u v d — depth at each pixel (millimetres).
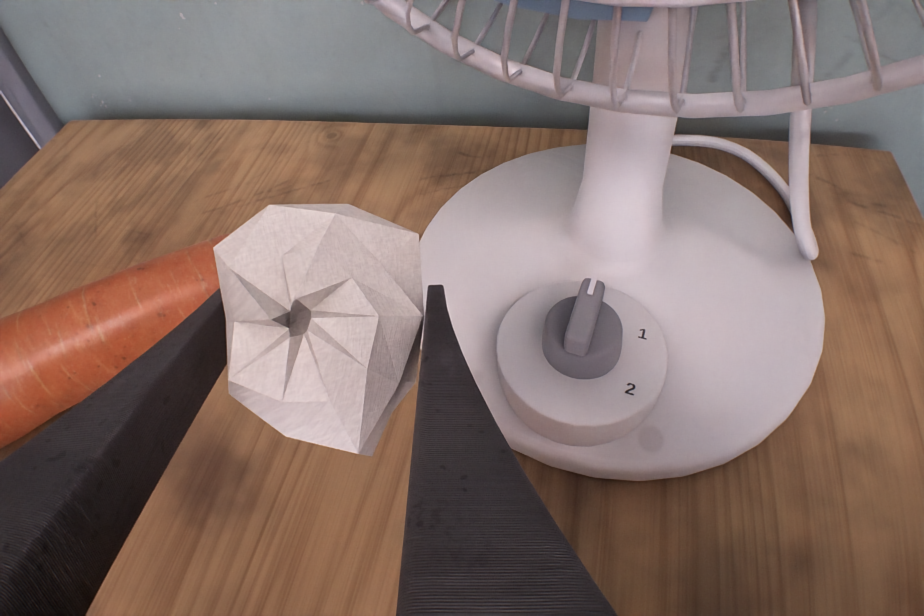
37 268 357
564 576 56
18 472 71
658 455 205
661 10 159
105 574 74
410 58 396
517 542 60
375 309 103
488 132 387
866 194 299
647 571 192
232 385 102
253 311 100
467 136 388
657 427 210
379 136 403
